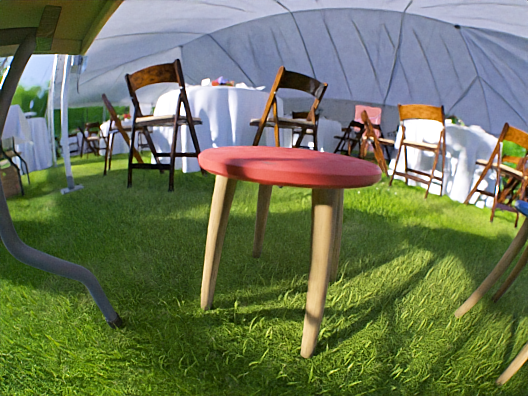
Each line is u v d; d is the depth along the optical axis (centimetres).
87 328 20.5
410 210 94.0
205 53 594.2
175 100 144.8
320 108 811.7
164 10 221.6
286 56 560.5
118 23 193.1
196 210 80.6
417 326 25.8
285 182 16.3
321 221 20.2
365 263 49.0
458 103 416.7
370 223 76.0
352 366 21.3
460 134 114.7
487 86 246.4
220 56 610.4
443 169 115.0
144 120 100.2
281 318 32.5
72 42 13.1
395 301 33.2
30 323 13.1
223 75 754.2
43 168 204.7
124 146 347.7
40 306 18.2
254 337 28.0
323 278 21.2
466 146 110.8
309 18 363.8
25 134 78.3
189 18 307.1
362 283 41.3
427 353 19.1
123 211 69.7
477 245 51.1
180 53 589.5
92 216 63.8
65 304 22.7
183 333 26.8
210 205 83.2
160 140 161.2
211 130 152.3
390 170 226.9
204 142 157.5
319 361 23.1
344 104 759.3
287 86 107.1
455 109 456.9
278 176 16.2
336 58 503.7
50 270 13.7
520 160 92.1
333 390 17.7
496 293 21.9
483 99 311.1
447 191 141.7
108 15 10.3
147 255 46.9
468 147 109.1
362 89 630.6
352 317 31.6
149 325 25.8
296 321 31.7
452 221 78.3
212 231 27.8
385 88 566.4
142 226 61.3
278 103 179.3
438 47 265.9
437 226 72.0
